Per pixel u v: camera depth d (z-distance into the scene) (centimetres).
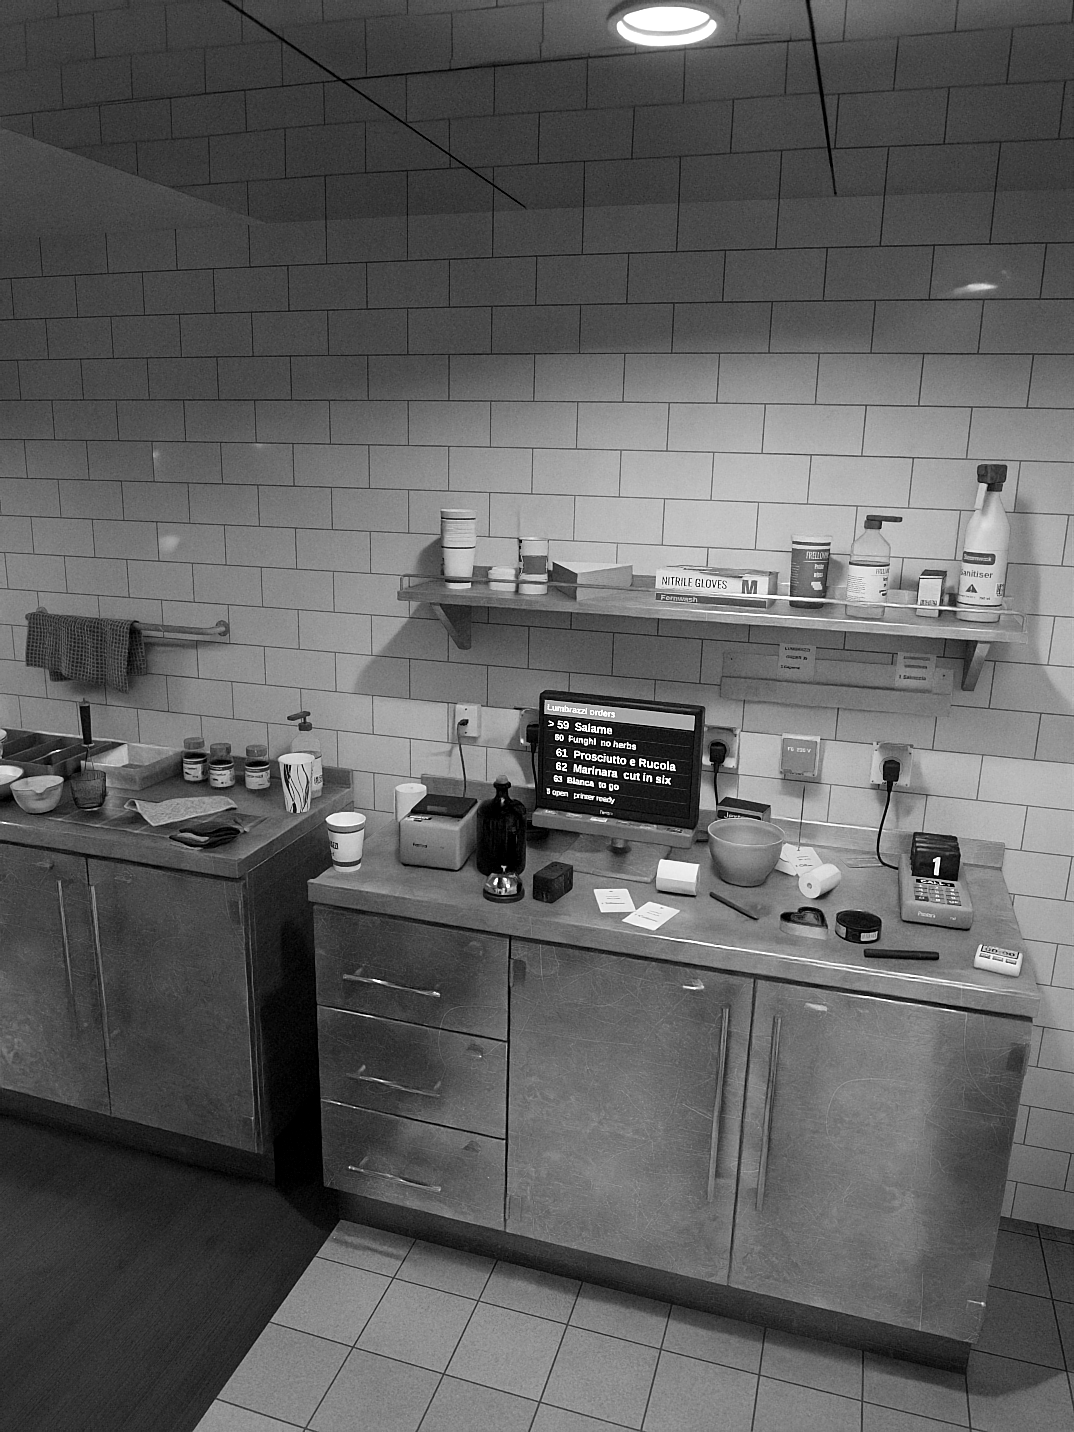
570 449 242.8
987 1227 192.2
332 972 224.2
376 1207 244.9
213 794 272.6
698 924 204.0
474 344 243.9
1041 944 235.8
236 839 242.3
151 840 240.5
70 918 250.5
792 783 244.8
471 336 243.7
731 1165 205.6
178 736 295.1
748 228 220.3
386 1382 205.3
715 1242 210.7
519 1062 215.0
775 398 226.6
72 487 287.0
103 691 299.6
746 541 235.4
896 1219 197.5
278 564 272.9
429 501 256.2
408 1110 226.5
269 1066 251.4
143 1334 214.8
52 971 256.4
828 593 232.3
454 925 214.8
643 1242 216.0
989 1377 208.1
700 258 224.6
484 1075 218.4
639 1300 227.0
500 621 257.8
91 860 244.2
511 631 257.5
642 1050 205.7
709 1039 200.7
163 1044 250.6
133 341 270.9
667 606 220.7
